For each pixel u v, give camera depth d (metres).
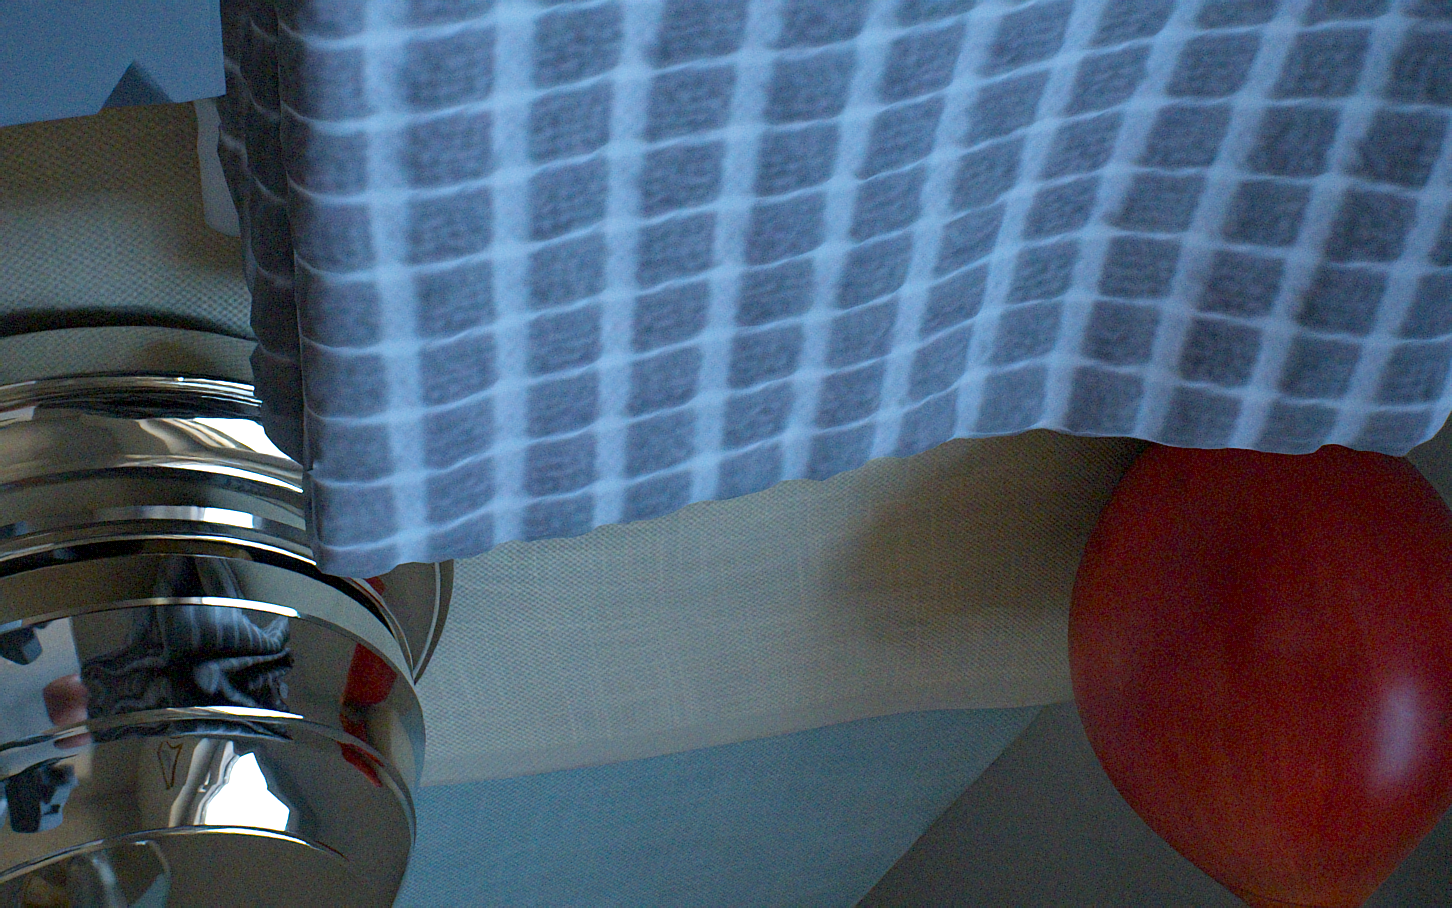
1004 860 0.902
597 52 0.209
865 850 0.491
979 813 0.917
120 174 0.292
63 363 0.298
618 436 0.260
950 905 0.943
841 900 0.504
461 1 0.198
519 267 0.232
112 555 0.297
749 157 0.229
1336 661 0.363
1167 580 0.375
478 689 0.399
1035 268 0.266
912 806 0.484
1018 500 0.413
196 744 0.287
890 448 0.281
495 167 0.218
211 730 0.288
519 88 0.211
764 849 0.476
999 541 0.421
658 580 0.394
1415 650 0.366
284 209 0.248
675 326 0.247
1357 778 0.366
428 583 0.346
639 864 0.463
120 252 0.302
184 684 0.289
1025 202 0.255
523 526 0.267
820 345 0.259
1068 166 0.252
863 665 0.435
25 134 0.283
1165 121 0.249
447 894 0.447
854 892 0.503
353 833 0.304
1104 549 0.390
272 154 0.242
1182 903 0.796
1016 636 0.446
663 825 0.455
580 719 0.416
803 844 0.480
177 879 0.289
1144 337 0.277
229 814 0.289
